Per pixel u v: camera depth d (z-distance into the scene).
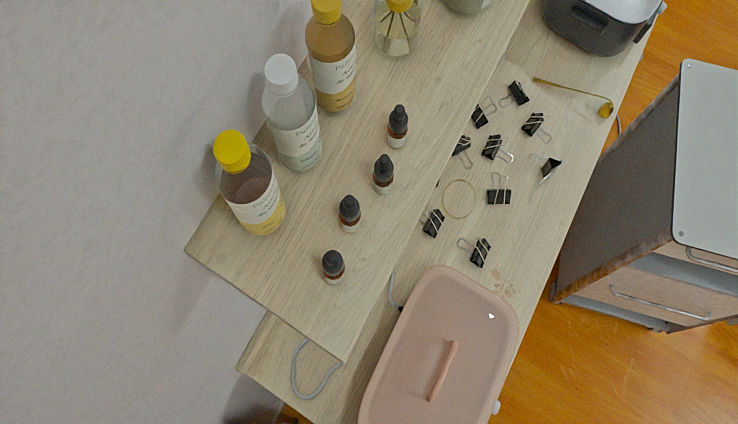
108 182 0.416
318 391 1.070
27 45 0.296
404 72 0.661
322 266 0.589
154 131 0.442
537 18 1.342
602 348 1.945
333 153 0.628
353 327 0.570
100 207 0.421
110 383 0.575
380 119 0.642
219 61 0.486
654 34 2.339
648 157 1.389
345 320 0.572
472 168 1.221
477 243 1.158
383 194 0.609
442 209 1.192
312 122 0.531
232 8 0.466
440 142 0.634
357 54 0.667
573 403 1.888
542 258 1.162
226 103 0.533
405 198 0.613
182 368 0.763
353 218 0.559
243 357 1.034
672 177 1.239
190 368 0.795
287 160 0.581
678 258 1.282
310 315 0.573
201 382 0.878
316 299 0.578
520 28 1.333
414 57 0.667
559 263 2.035
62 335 0.452
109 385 0.575
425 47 0.672
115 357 0.559
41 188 0.354
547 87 1.285
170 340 0.676
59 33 0.312
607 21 1.184
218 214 0.604
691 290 1.449
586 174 1.221
